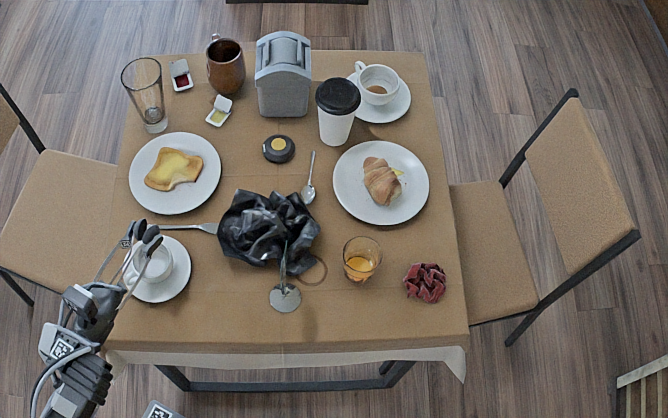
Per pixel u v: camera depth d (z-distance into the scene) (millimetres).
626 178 2182
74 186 1476
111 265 1070
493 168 2149
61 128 2109
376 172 1143
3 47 2318
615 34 2627
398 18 2508
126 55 2309
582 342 1831
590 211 1197
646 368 1508
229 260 1096
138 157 1169
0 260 1353
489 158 2170
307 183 1189
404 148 1221
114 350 1079
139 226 947
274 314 1051
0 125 1311
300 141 1237
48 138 2083
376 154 1220
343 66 1350
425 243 1142
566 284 1306
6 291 1766
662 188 2175
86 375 706
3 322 1710
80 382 699
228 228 1113
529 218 2055
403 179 1196
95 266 1371
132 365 1697
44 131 2098
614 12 2722
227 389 1660
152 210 1111
